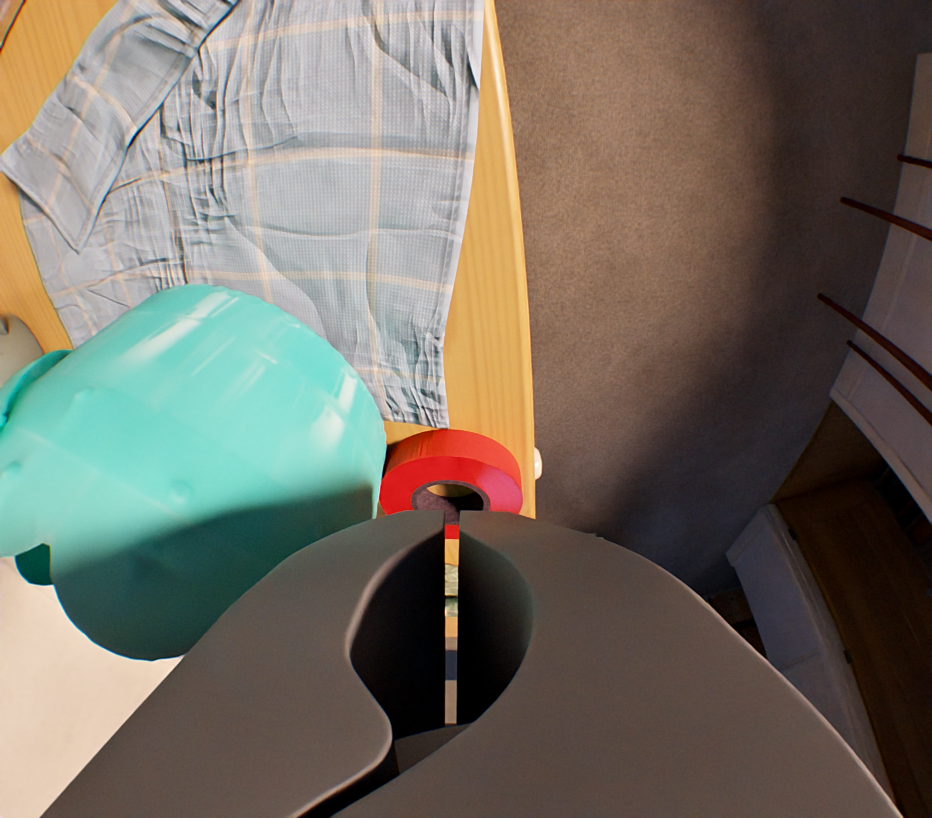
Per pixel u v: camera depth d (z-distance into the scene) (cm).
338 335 15.0
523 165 72.9
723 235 78.8
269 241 12.1
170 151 9.3
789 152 59.8
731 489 153.1
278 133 9.4
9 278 11.2
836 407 116.5
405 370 16.1
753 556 171.0
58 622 17.4
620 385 113.7
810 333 94.9
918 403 62.1
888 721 52.8
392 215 11.7
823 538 134.0
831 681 84.9
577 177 73.9
